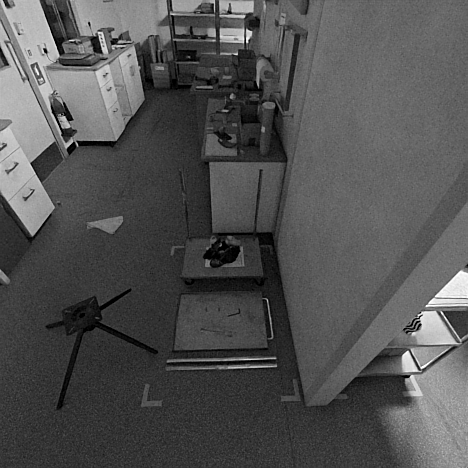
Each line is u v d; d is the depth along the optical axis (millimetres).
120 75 3766
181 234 2385
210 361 1575
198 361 1571
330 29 1075
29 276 2001
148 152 3506
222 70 3412
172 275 2049
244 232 2296
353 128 889
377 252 754
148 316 1792
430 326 1261
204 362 1586
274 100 1889
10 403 1404
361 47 835
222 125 2133
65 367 1542
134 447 1287
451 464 1277
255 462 1260
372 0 772
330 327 1093
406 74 630
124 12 5063
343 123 963
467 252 571
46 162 2956
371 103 780
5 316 1760
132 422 1360
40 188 2271
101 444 1292
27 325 1720
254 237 2144
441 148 530
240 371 1555
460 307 863
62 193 2782
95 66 2947
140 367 1554
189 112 4635
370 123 786
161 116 4457
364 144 820
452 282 1015
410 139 618
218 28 4940
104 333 1697
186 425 1357
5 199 1914
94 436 1313
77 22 3683
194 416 1387
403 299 696
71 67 2914
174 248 2256
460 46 486
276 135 2097
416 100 598
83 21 3758
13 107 2498
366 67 806
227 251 1979
